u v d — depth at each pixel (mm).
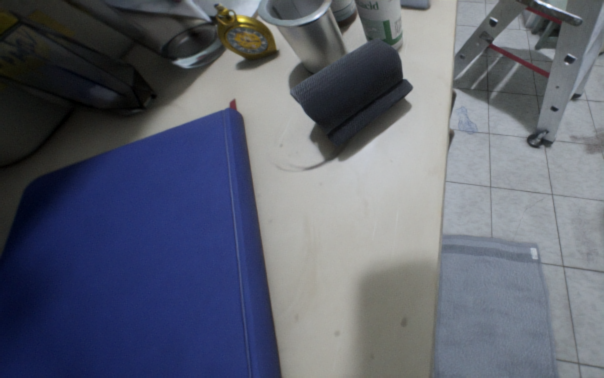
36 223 145
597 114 1205
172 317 122
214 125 179
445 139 193
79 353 115
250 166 180
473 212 973
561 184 1027
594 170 1057
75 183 158
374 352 127
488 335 774
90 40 213
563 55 720
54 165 182
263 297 132
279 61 235
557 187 1021
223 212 148
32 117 183
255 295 128
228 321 121
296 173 177
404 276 144
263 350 118
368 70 157
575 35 653
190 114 205
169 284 129
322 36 184
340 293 140
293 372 123
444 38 250
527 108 1228
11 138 174
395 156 183
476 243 909
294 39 178
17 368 113
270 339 124
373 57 160
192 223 145
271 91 217
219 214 147
